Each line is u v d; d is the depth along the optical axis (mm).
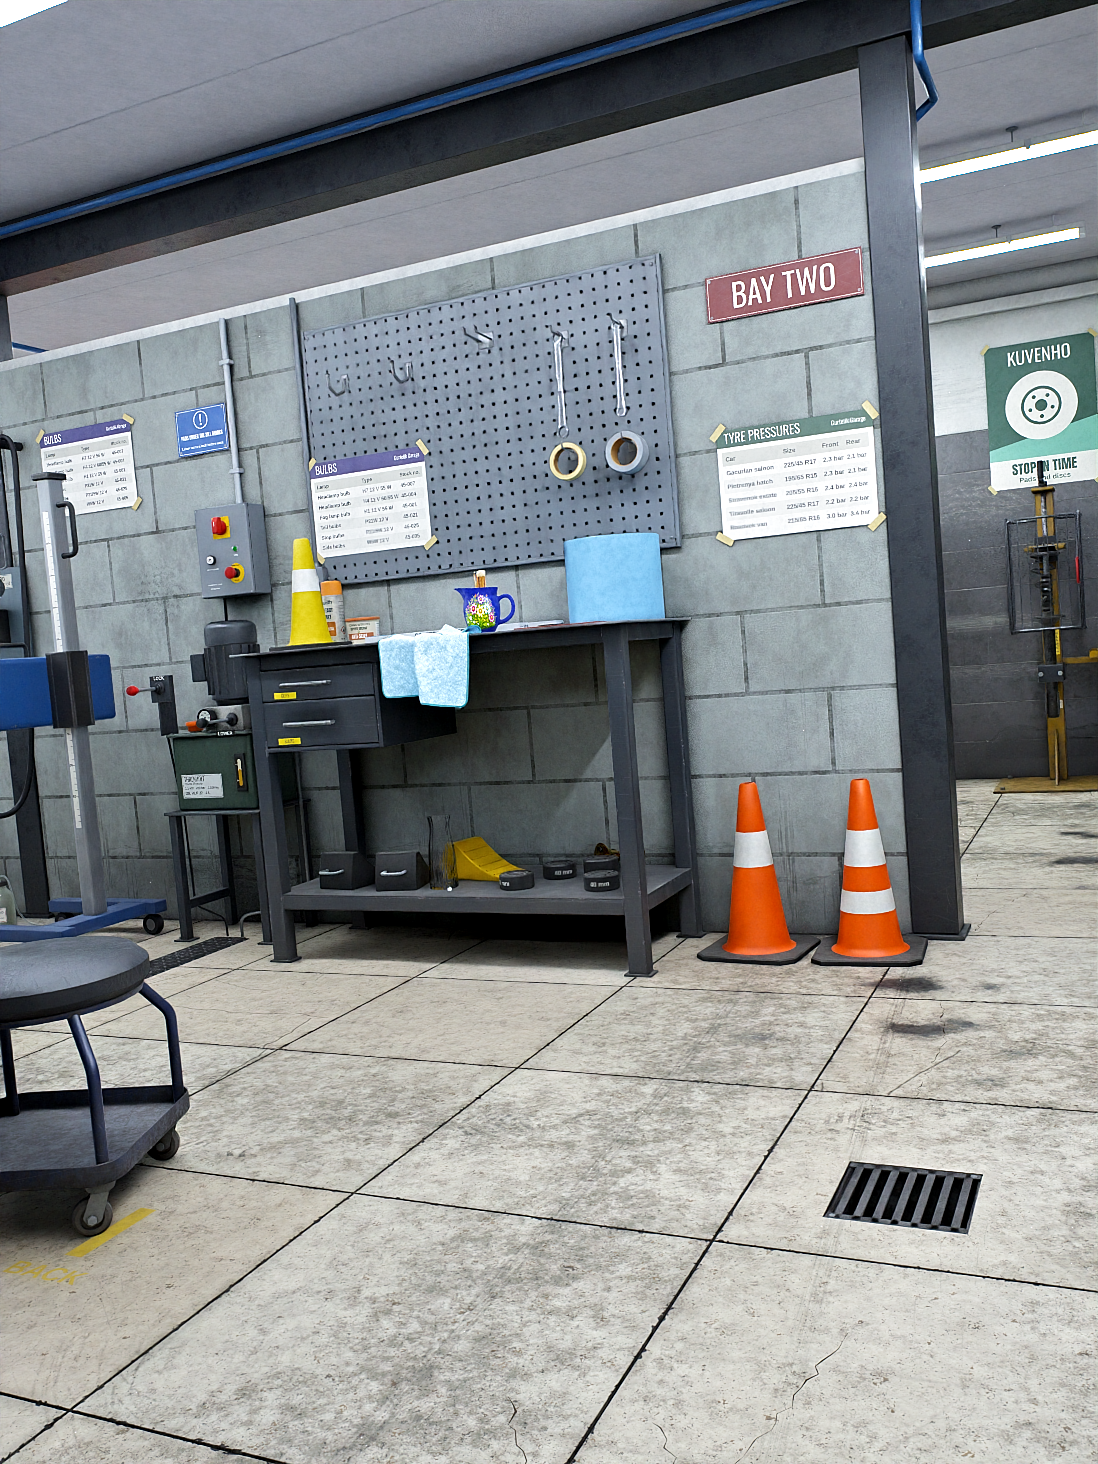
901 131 3152
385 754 3984
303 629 3606
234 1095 2527
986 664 6367
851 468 3288
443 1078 2526
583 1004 2968
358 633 3819
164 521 4269
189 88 3536
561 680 3702
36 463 4488
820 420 3309
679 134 4139
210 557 4062
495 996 3099
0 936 3900
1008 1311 1519
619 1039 2683
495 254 3682
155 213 4137
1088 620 6148
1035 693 6282
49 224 4292
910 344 3191
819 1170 1956
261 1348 1573
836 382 3287
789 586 3390
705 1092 2331
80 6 3064
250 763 3897
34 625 4567
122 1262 1837
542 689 3730
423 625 3881
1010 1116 2105
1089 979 2839
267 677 3570
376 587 3939
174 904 4413
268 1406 1447
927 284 6251
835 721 3373
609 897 3202
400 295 3805
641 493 3523
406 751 3950
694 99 3410
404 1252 1797
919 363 3186
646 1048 2610
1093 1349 1428
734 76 3303
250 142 3929
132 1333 1635
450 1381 1468
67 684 3930
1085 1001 2684
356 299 3871
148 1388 1504
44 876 4654
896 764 3316
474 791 3861
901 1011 2718
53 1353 1601
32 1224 1994
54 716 3966
